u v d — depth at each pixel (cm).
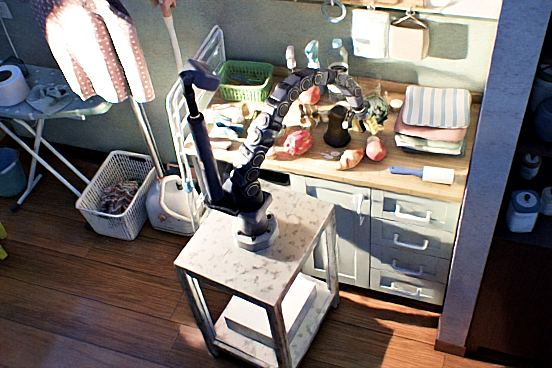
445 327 245.5
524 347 240.7
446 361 256.4
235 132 236.2
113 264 305.6
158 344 274.1
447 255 235.6
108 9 212.1
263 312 251.3
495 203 184.6
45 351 277.1
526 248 196.0
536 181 210.3
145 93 240.3
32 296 297.5
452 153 217.8
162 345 273.6
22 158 363.0
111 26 217.8
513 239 195.7
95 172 349.5
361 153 223.0
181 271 219.6
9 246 319.5
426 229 228.1
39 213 332.8
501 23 140.9
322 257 265.7
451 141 214.4
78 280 301.2
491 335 242.0
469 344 253.3
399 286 263.1
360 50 233.3
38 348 278.5
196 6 249.6
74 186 343.8
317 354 263.9
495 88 154.4
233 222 219.5
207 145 187.5
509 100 155.7
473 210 190.0
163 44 271.3
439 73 235.6
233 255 215.6
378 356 260.7
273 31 246.4
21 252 316.2
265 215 211.7
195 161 246.5
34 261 311.5
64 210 332.5
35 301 295.4
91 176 347.7
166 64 280.0
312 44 233.0
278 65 258.8
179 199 296.4
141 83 236.2
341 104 239.4
